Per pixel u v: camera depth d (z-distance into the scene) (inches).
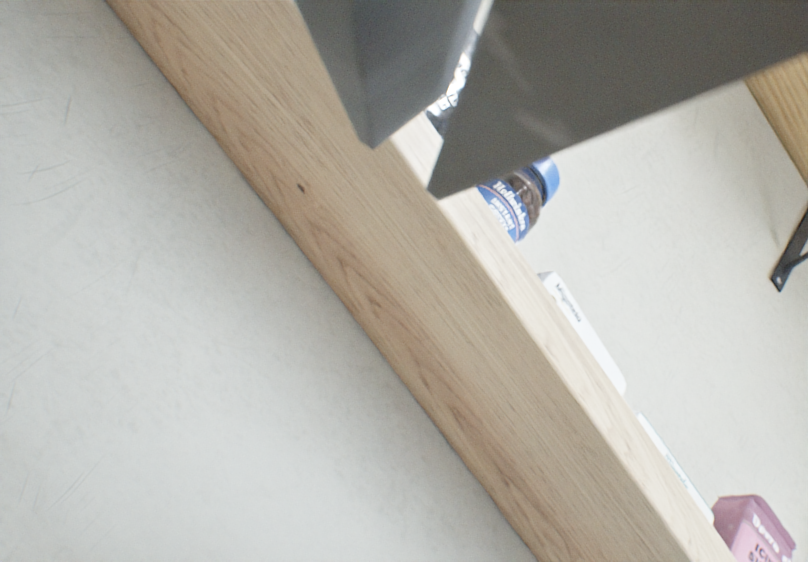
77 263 23.24
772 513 33.11
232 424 24.72
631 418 24.97
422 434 28.89
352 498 26.53
